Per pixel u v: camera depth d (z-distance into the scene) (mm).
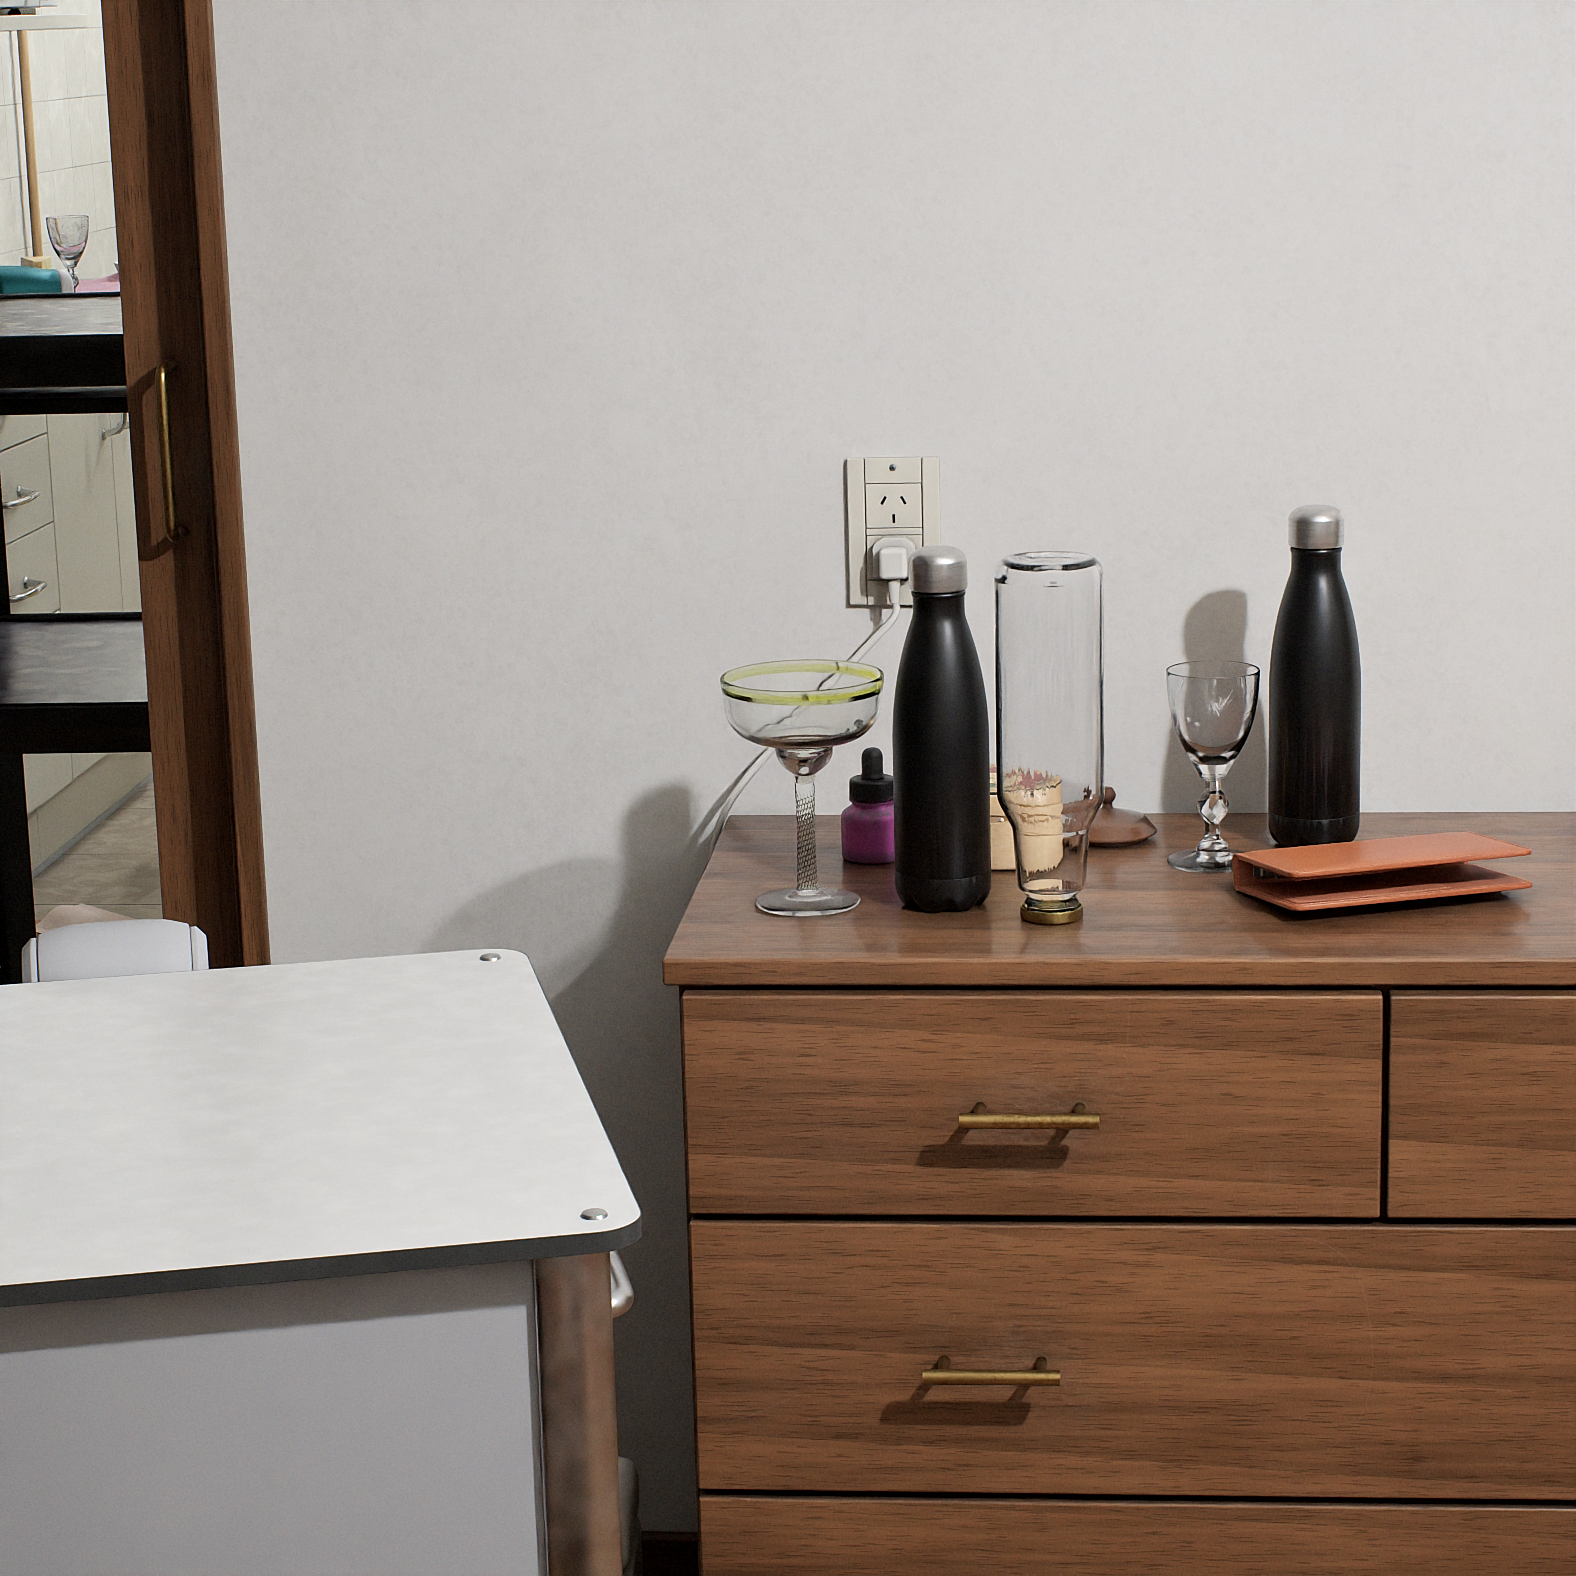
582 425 2780
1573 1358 2397
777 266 2737
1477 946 2377
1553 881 2544
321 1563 1448
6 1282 1383
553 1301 1437
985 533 2771
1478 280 2691
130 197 2811
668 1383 2961
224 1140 1552
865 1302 2434
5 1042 1709
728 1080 2405
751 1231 2429
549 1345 1442
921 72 2693
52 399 3803
